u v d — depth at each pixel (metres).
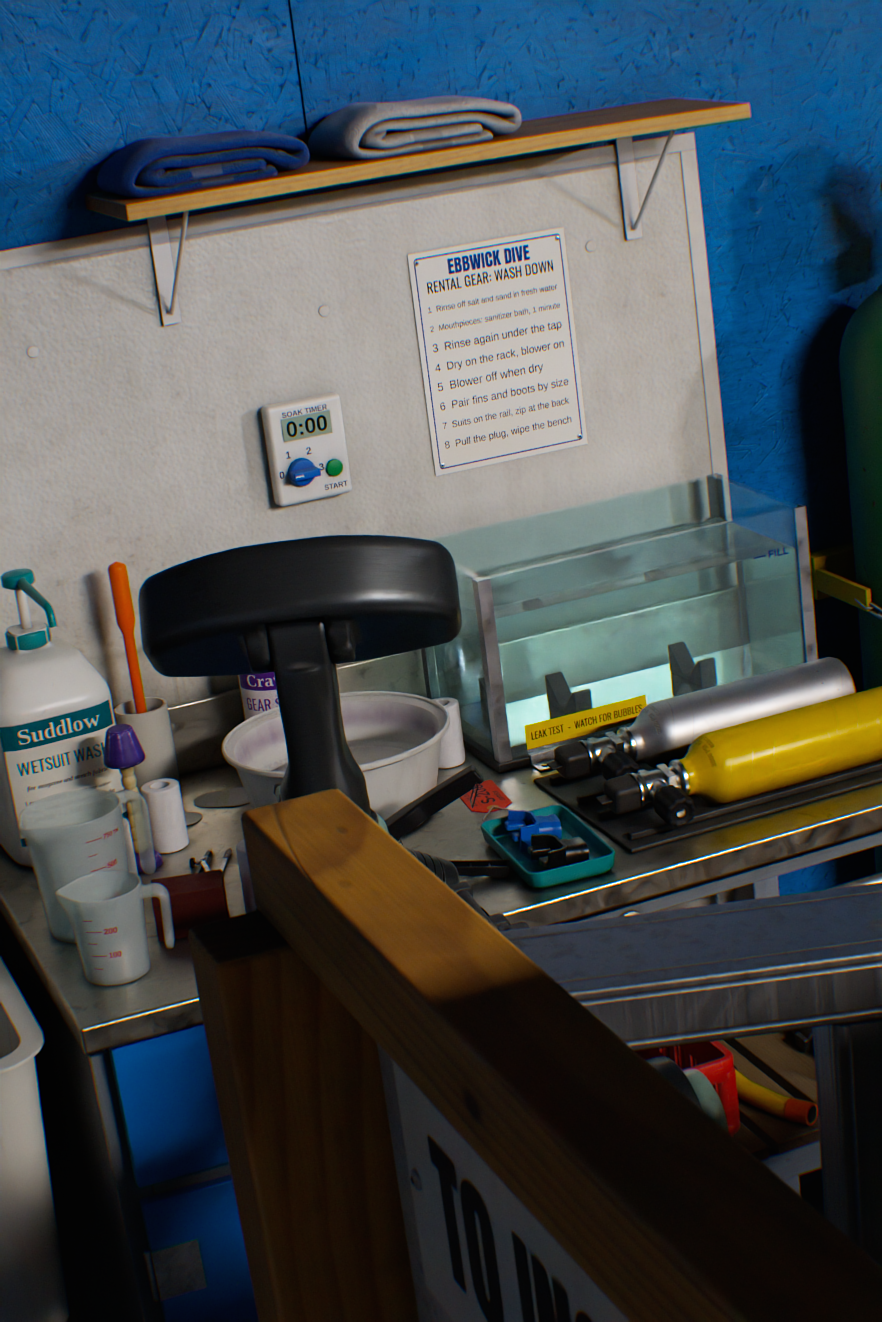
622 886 2.449
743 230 3.035
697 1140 0.574
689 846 2.506
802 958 1.489
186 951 2.409
